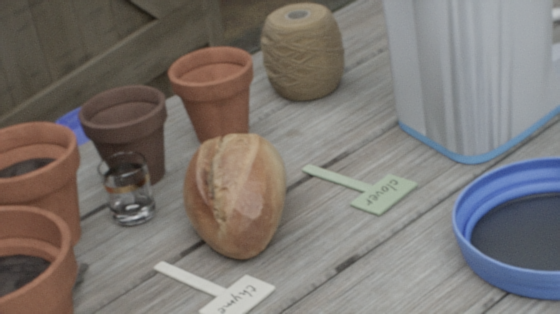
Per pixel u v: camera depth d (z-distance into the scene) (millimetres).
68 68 2643
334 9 3413
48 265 869
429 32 1025
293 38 1189
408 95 1109
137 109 1143
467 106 1039
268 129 1198
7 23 2456
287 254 1000
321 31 1194
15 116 2519
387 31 1093
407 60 1081
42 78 2583
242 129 1176
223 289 964
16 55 2501
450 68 1023
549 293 888
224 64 1191
